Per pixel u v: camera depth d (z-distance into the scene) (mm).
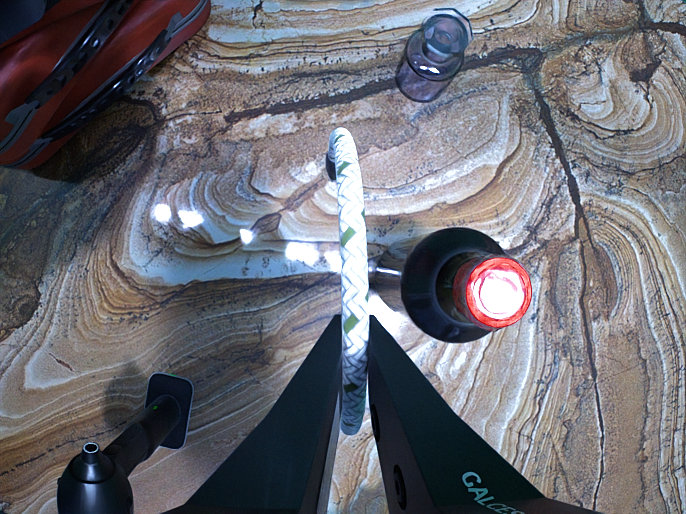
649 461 458
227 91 435
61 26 282
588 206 452
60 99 336
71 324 428
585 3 452
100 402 430
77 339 429
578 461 453
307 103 439
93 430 429
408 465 77
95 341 430
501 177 448
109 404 430
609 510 456
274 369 438
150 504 432
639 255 456
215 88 434
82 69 338
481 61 447
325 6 439
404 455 80
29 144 335
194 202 434
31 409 426
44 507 426
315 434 78
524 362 450
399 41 443
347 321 105
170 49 417
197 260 434
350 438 442
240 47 435
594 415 454
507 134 448
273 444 75
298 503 65
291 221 438
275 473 70
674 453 460
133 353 431
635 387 456
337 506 441
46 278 427
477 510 61
